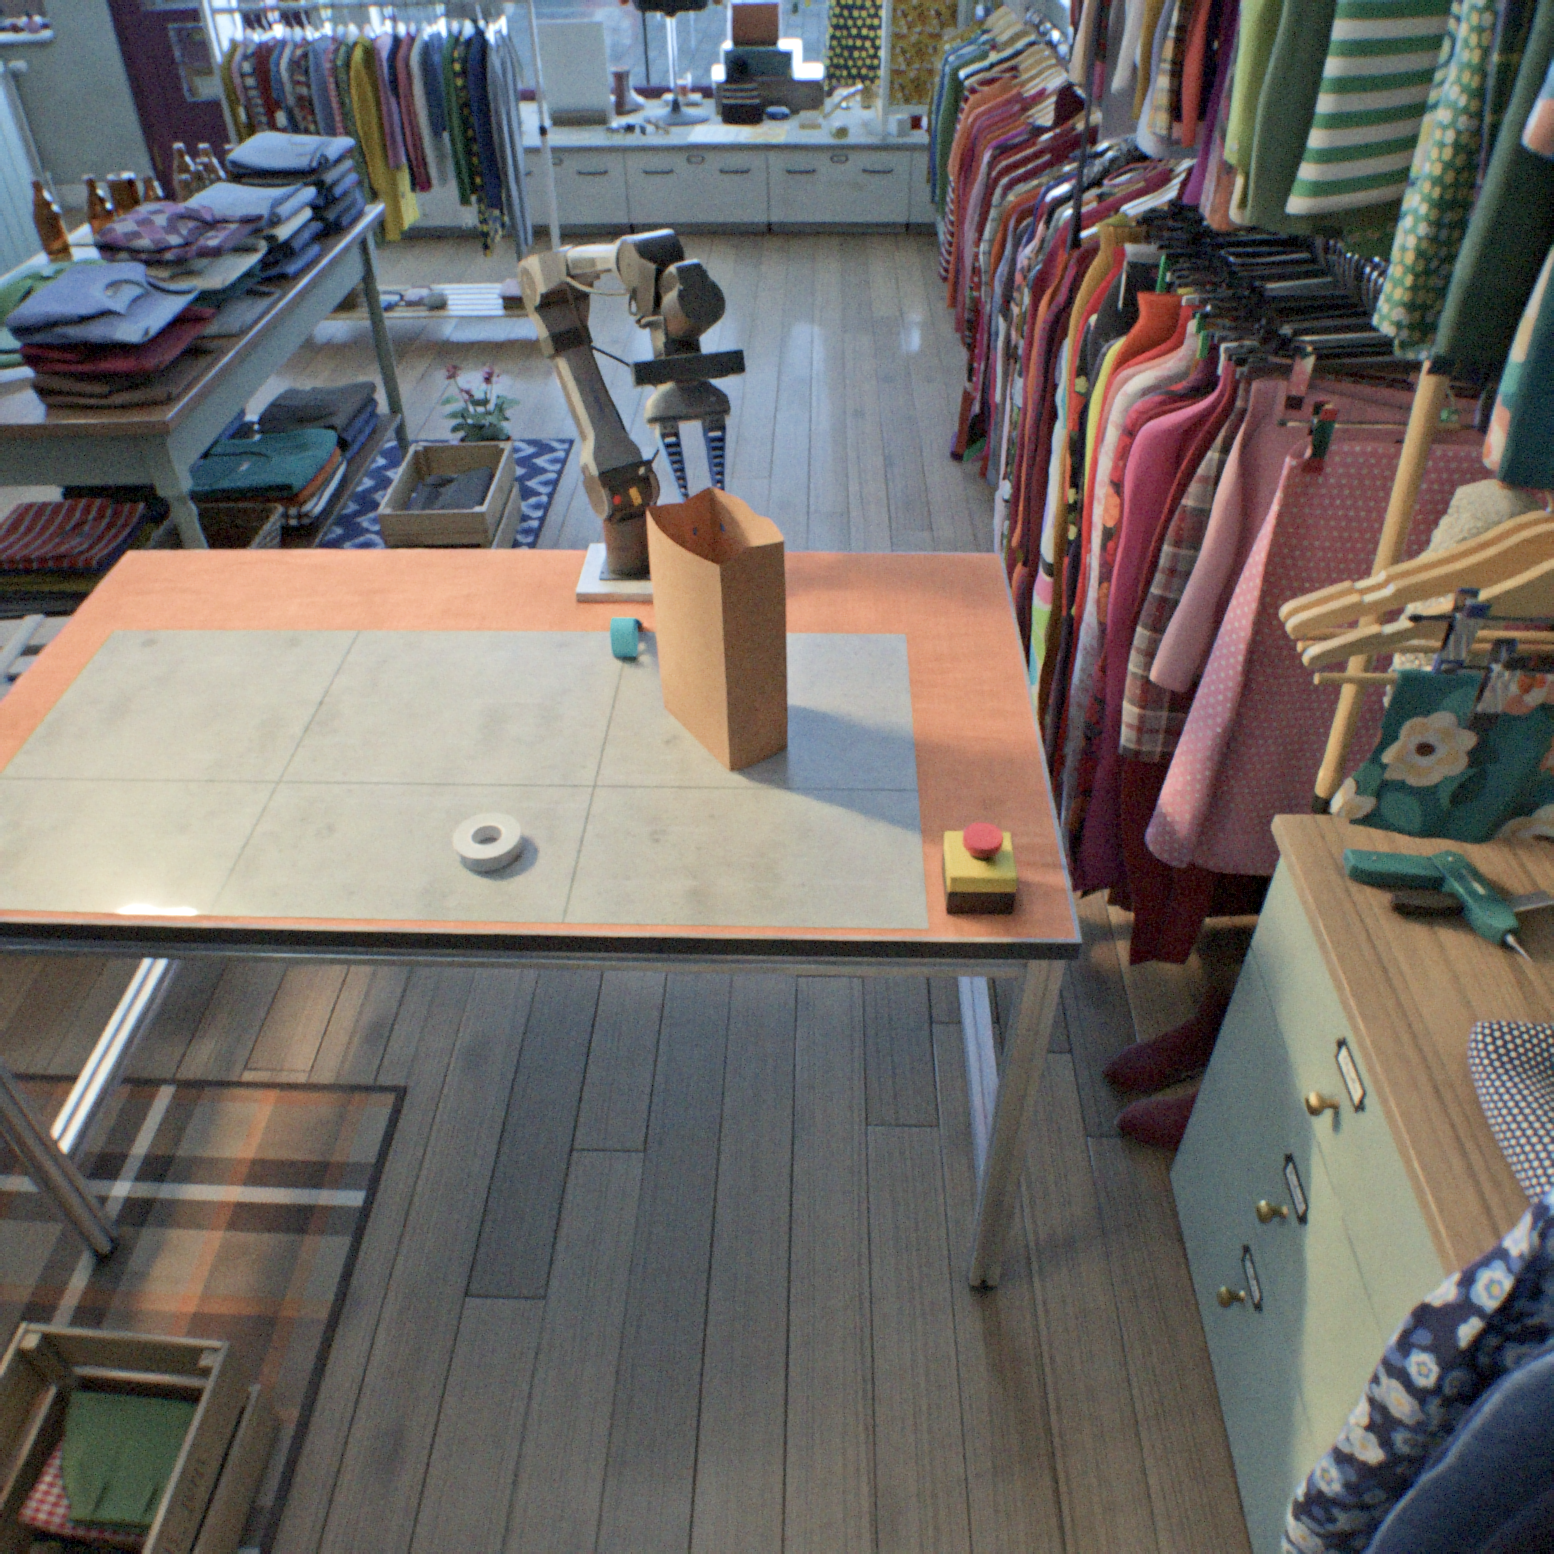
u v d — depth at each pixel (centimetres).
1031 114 306.3
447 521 302.4
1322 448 123.4
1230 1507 147.5
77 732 150.0
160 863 131.8
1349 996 110.6
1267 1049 134.7
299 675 158.9
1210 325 145.1
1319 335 138.3
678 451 139.1
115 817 137.6
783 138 525.1
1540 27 65.5
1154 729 160.7
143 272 228.8
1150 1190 182.0
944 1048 202.8
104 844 134.2
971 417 348.0
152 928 125.2
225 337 248.0
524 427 391.8
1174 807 153.1
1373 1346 106.4
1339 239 119.5
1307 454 122.9
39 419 218.1
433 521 302.4
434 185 412.3
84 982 214.3
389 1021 207.8
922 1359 162.9
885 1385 160.2
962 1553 144.2
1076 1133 189.9
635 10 527.9
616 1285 171.3
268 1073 199.3
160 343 227.7
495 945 125.1
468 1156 187.5
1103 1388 159.4
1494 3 70.9
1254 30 108.5
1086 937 221.5
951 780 141.7
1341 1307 113.4
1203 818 152.2
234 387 253.0
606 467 165.0
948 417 394.9
